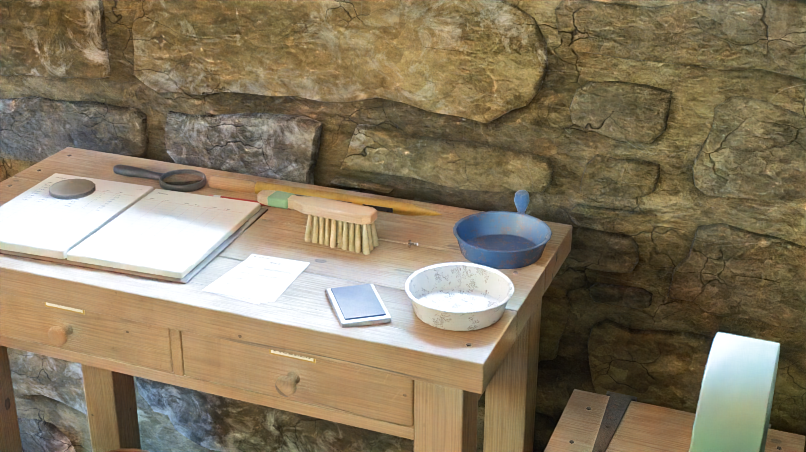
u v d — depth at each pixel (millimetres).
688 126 1868
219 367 1796
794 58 1755
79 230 1902
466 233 1904
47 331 1904
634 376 2062
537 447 2195
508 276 1797
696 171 1879
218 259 1850
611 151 1934
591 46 1863
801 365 1957
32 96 2337
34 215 1957
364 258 1854
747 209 1884
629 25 1830
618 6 1831
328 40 2036
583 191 1963
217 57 2136
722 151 1851
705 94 1839
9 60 2311
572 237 2010
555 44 1899
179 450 2559
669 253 1967
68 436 2688
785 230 1872
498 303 1636
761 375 1078
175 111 2230
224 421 2470
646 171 1913
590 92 1893
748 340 1140
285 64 2088
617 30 1840
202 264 1823
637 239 1977
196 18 2119
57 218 1946
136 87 2245
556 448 1828
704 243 1922
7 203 2003
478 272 1742
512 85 1941
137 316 1759
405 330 1642
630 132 1895
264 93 2131
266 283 1770
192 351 1804
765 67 1776
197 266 1816
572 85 1919
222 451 2514
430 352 1588
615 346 2055
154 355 1836
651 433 1866
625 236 1978
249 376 1780
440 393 1655
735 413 1056
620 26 1836
